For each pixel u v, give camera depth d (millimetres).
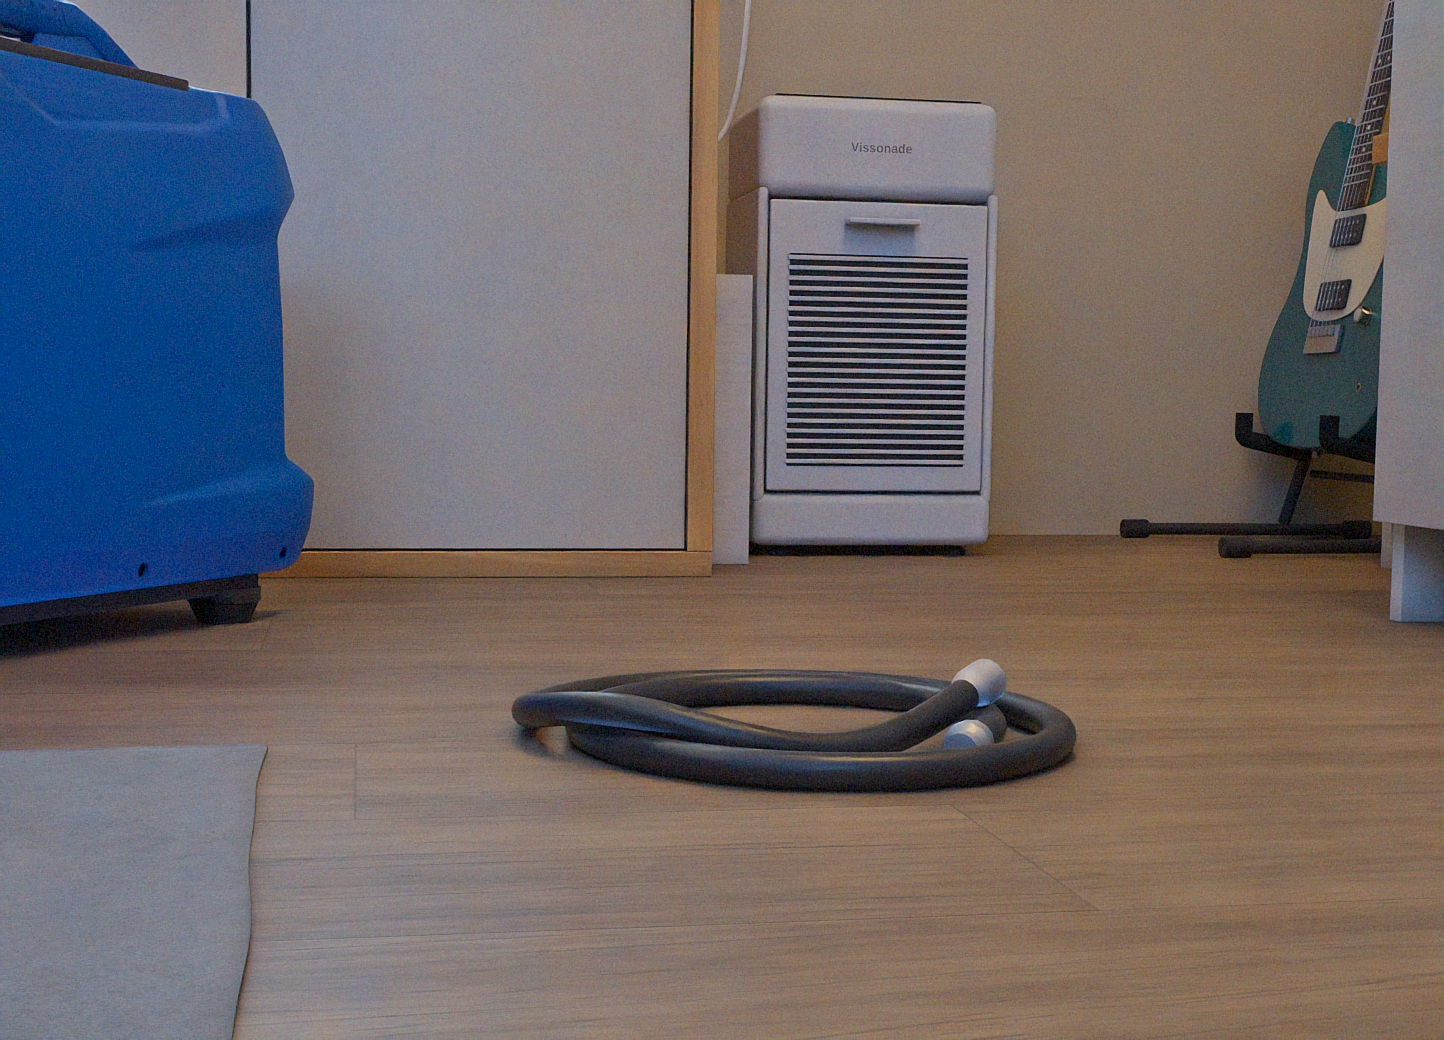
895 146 2146
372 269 1839
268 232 1486
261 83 1806
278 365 1497
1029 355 2550
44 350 1258
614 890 715
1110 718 1113
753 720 1088
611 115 1868
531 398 1877
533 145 1857
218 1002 565
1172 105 2557
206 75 1797
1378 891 730
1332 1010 587
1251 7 2565
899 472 2179
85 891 685
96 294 1302
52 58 1301
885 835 810
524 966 620
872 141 2142
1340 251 2415
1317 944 658
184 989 576
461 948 638
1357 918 692
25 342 1242
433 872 738
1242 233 2590
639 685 1098
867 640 1447
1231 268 2591
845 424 2163
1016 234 2532
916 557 2185
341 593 1719
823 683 1138
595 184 1871
